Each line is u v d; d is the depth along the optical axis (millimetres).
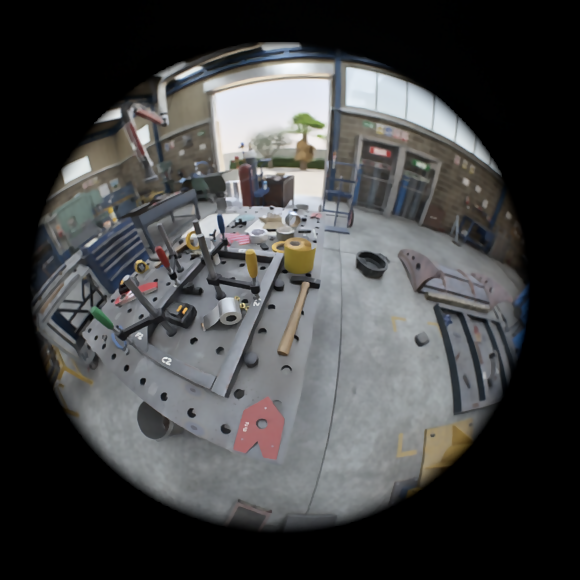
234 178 4313
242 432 278
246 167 2135
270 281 596
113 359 384
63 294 661
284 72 1782
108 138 2980
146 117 1431
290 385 377
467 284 1632
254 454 250
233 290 621
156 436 600
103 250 1067
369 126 2617
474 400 638
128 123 1091
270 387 374
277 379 389
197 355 430
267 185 2815
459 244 2926
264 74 1870
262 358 432
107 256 1129
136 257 1490
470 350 1016
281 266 711
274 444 260
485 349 961
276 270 642
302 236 894
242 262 749
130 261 1416
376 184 3553
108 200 3628
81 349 949
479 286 1579
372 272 1844
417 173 2903
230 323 505
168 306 491
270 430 284
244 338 434
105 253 1079
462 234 3292
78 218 1876
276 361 426
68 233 1733
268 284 585
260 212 1238
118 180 4771
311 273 687
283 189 2799
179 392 345
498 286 1198
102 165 3523
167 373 379
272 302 578
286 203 3270
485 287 1513
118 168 4444
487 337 1059
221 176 3730
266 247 818
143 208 2146
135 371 364
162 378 366
